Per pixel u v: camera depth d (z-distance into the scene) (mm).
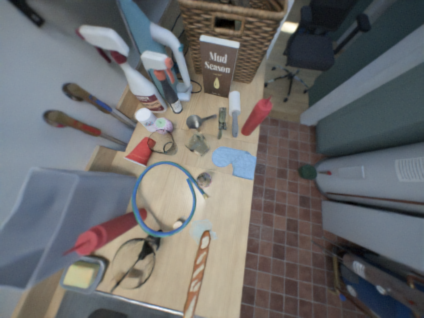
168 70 297
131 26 280
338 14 1111
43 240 265
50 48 243
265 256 1132
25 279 198
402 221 727
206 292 333
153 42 312
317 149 1413
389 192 785
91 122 345
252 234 1178
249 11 301
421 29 656
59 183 276
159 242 344
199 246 346
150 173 418
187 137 458
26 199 226
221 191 407
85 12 285
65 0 250
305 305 1039
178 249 359
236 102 445
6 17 191
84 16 284
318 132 1386
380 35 937
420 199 678
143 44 311
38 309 297
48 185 257
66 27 259
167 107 492
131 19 271
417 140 843
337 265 996
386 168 790
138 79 335
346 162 1059
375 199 837
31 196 233
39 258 242
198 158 436
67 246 229
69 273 310
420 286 737
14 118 217
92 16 299
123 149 482
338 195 1145
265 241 1164
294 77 1532
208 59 366
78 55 288
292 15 2114
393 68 769
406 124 734
